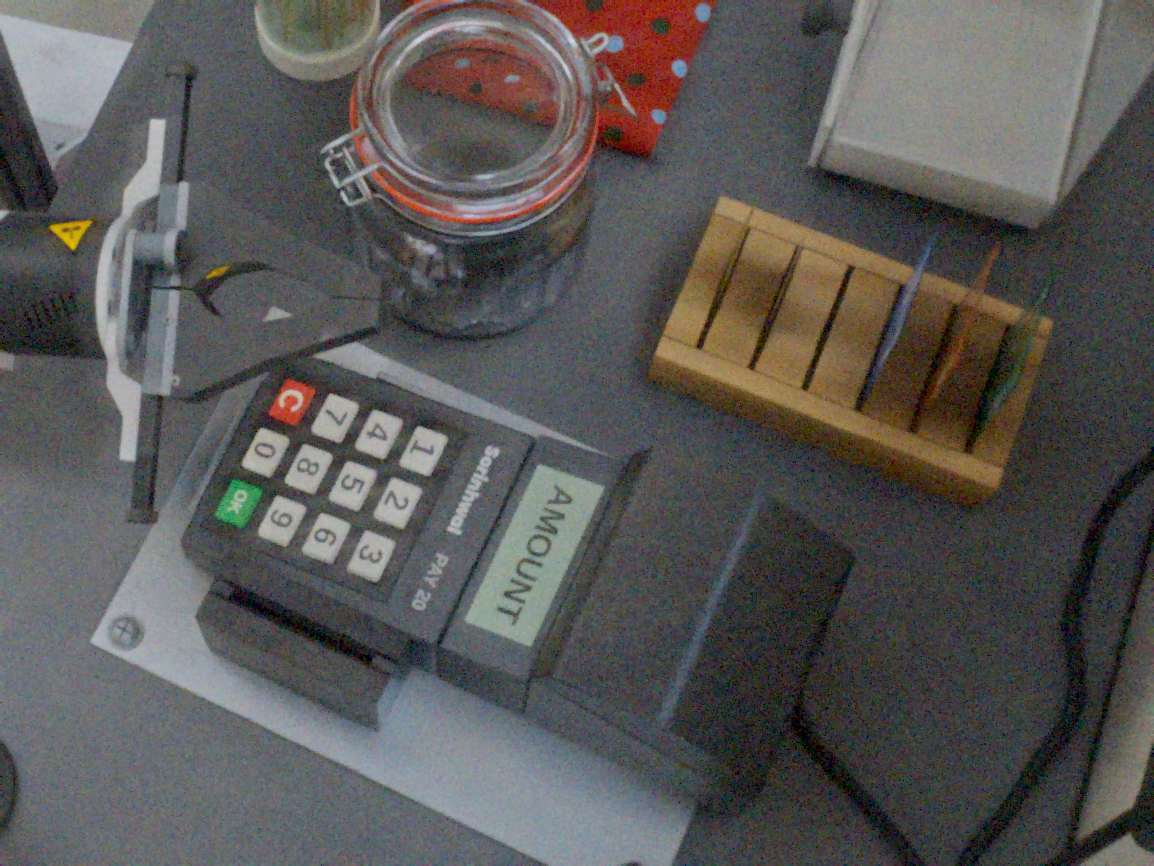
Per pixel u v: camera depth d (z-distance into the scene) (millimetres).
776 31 925
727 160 900
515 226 761
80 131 1437
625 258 883
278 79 921
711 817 791
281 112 915
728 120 908
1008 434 815
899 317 793
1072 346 863
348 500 799
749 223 853
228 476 820
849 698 808
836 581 748
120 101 919
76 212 898
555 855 784
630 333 870
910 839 786
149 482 764
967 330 760
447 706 807
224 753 805
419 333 872
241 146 909
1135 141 899
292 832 793
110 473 851
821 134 860
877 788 794
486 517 788
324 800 797
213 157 907
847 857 784
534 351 868
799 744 801
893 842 779
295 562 796
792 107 910
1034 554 828
